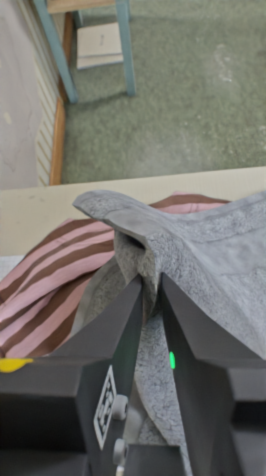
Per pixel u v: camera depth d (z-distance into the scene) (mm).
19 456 53
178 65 1473
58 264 228
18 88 932
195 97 1374
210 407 59
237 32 1524
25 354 219
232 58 1452
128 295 102
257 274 225
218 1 1638
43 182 1099
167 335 107
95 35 1610
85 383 52
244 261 230
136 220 132
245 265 228
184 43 1536
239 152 1226
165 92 1408
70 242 251
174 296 100
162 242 116
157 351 128
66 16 1599
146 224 127
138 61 1518
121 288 191
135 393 164
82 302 190
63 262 228
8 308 220
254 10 1569
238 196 266
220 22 1571
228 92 1364
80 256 229
